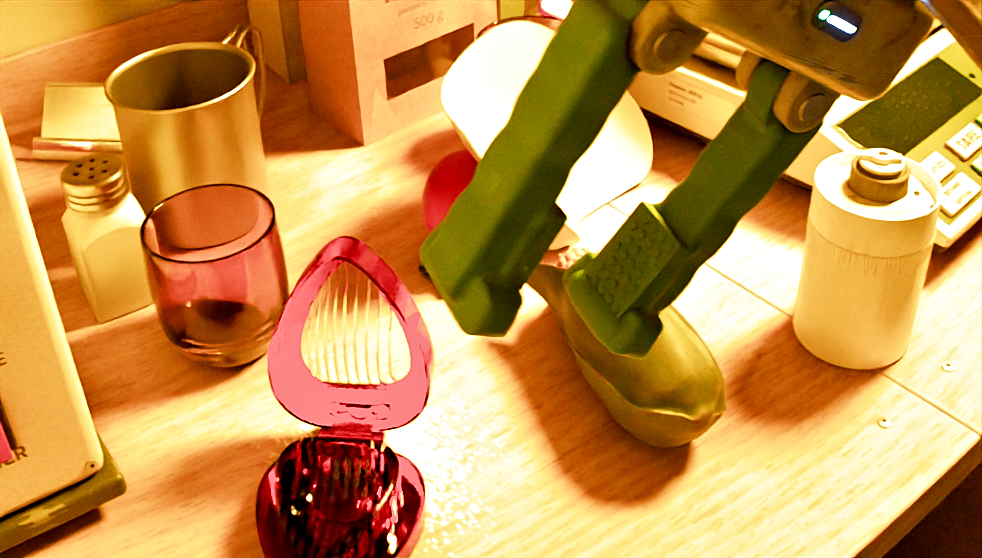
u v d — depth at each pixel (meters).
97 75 0.904
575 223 0.649
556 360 0.543
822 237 0.489
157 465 0.507
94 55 0.896
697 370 0.451
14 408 0.432
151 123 0.640
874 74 0.251
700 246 0.288
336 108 0.794
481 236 0.258
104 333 0.609
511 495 0.464
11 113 0.874
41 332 0.428
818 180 0.507
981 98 0.632
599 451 0.480
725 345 0.533
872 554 0.414
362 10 0.735
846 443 0.457
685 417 0.442
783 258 0.591
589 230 0.646
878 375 0.493
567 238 0.618
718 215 0.285
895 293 0.475
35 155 0.810
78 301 0.641
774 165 0.280
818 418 0.475
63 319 0.625
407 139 0.778
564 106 0.243
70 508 0.459
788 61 0.239
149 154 0.652
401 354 0.564
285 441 0.513
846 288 0.483
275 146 0.792
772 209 0.637
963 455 0.437
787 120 0.268
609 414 0.501
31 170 0.800
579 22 0.243
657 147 0.723
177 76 0.728
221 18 0.948
